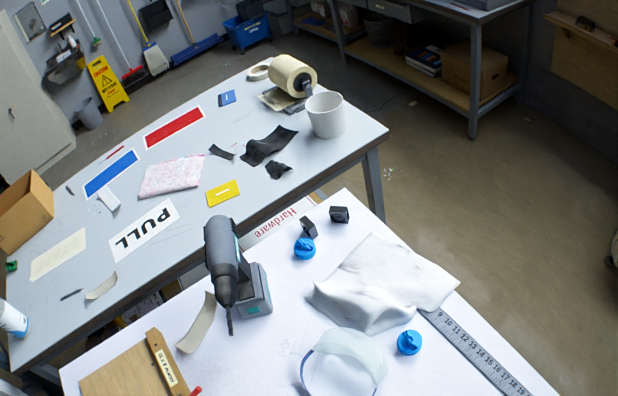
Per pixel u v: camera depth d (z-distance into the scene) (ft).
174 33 12.592
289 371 2.470
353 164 4.004
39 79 10.126
